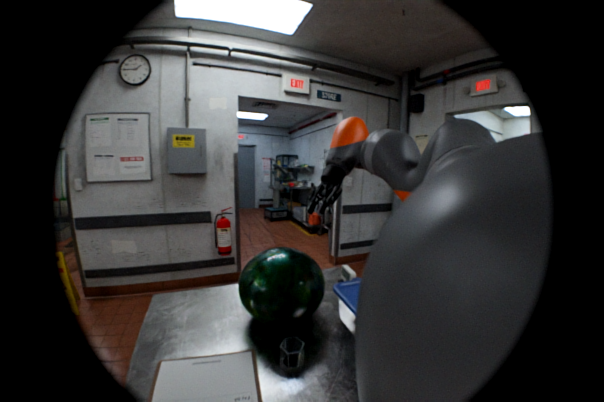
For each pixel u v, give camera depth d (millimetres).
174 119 2044
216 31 2007
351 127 724
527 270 50
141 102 1895
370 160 592
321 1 1592
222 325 599
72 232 1823
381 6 1592
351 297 597
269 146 7302
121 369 1233
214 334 561
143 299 2102
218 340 541
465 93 2165
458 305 62
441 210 78
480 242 62
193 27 1900
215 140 2233
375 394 91
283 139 7442
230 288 798
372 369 92
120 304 1967
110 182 1913
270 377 442
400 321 79
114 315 1790
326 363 485
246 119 6234
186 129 2015
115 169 1903
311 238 4361
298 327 608
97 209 1902
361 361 104
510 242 56
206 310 661
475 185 72
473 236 64
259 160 7258
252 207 7561
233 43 1972
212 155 2248
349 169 736
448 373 61
